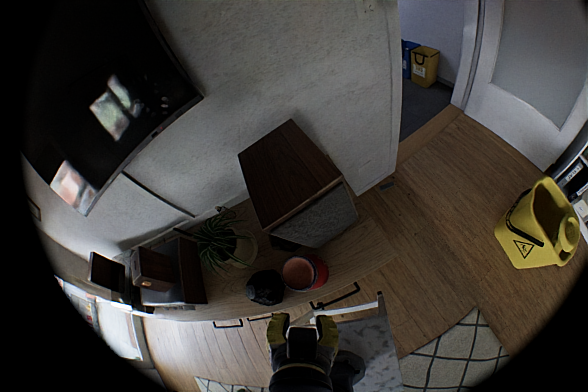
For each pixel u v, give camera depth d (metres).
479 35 0.766
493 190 0.753
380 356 0.200
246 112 0.452
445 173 0.999
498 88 0.809
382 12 0.431
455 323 0.329
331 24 0.403
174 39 0.259
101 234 0.334
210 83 0.361
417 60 1.531
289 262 0.339
